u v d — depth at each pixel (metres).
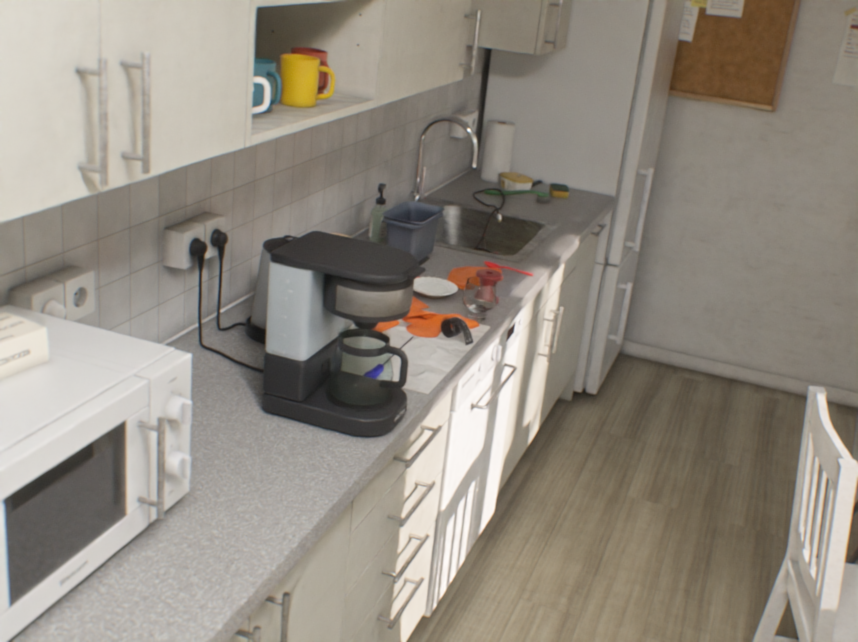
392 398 2.043
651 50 3.848
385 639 2.392
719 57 4.372
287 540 1.626
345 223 3.093
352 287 1.874
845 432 4.389
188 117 1.585
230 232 2.442
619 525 3.488
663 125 4.553
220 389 2.095
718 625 3.031
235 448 1.878
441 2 2.533
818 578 2.231
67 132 1.327
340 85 2.284
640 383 4.633
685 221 4.653
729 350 4.772
